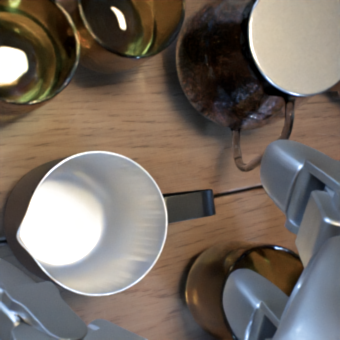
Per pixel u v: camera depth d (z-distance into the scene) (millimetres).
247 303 295
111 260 574
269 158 288
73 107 601
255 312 291
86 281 554
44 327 193
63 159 488
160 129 625
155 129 623
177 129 630
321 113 675
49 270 584
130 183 544
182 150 630
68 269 589
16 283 211
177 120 630
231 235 641
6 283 210
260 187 657
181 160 630
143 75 622
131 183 542
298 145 286
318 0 534
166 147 626
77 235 597
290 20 526
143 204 539
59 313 200
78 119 602
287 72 524
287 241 658
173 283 622
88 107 605
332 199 247
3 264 220
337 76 537
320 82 532
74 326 196
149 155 621
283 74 523
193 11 639
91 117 606
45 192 590
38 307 201
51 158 594
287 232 659
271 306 286
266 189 289
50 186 591
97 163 554
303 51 529
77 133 601
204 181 636
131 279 503
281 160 280
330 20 537
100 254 594
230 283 311
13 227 515
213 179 638
